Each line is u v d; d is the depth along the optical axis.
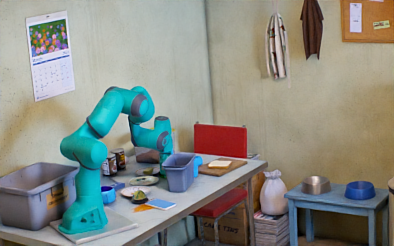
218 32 5.036
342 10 4.504
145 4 4.523
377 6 4.381
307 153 4.885
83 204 3.280
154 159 4.233
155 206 3.542
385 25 4.381
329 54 4.636
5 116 3.665
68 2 3.977
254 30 4.883
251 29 4.894
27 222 3.354
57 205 3.450
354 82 4.589
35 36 3.791
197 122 4.732
